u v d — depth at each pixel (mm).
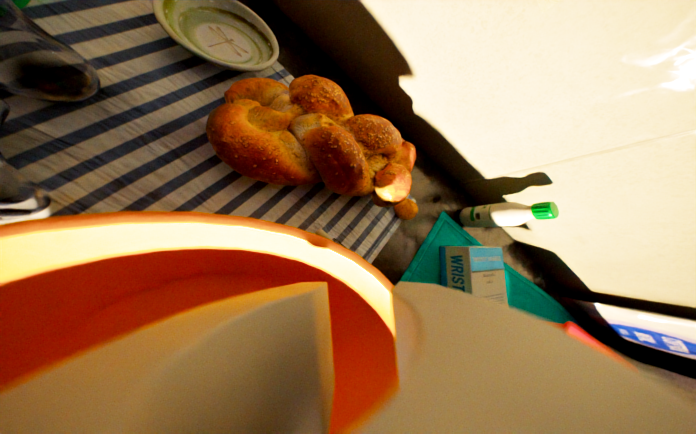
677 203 223
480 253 272
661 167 201
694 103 157
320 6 214
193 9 177
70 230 67
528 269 424
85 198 140
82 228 68
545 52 169
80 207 138
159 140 163
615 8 137
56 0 146
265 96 170
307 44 243
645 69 154
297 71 232
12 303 85
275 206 199
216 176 178
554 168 251
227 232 93
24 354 106
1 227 60
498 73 195
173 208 161
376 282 121
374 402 137
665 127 176
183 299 154
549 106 200
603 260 352
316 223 216
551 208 240
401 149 224
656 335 398
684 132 173
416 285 72
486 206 300
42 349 112
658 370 479
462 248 269
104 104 151
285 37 230
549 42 164
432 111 259
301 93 160
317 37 244
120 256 92
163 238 88
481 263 269
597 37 151
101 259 89
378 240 252
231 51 191
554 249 386
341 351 162
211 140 145
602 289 428
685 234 248
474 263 262
